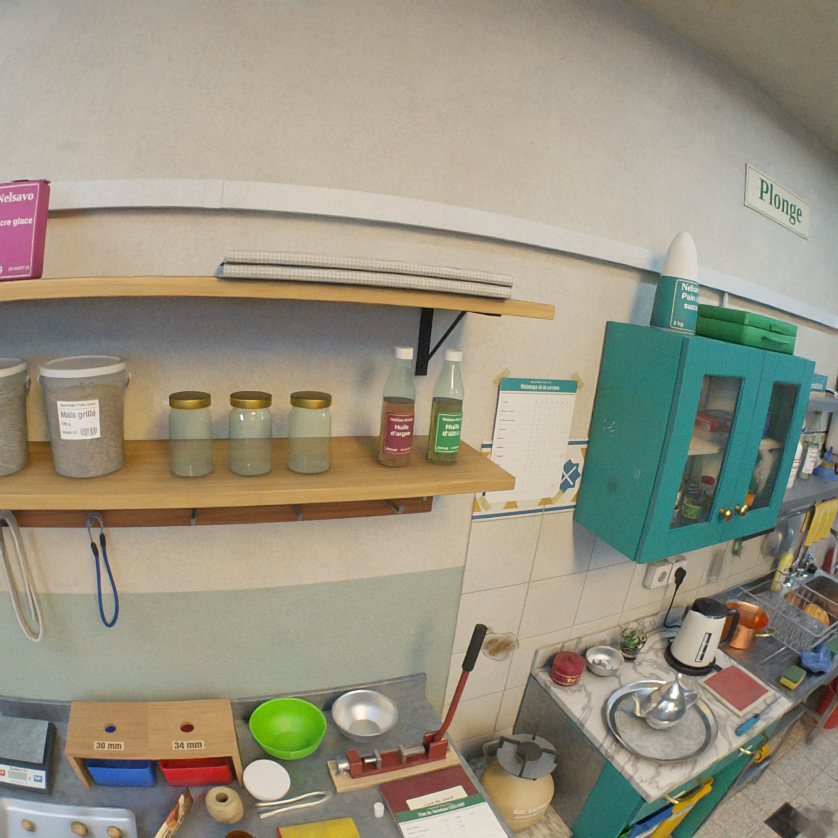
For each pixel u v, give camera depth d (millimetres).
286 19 731
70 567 859
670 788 980
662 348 1042
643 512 1099
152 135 715
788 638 1548
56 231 693
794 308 1485
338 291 649
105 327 783
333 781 959
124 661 957
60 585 857
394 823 878
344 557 1108
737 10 822
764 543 1837
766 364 1113
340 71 808
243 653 1074
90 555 873
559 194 1061
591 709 1273
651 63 1049
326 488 765
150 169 735
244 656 1078
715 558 1723
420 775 1018
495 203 1010
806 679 1331
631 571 1518
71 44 573
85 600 888
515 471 1210
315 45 771
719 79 1147
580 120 1025
